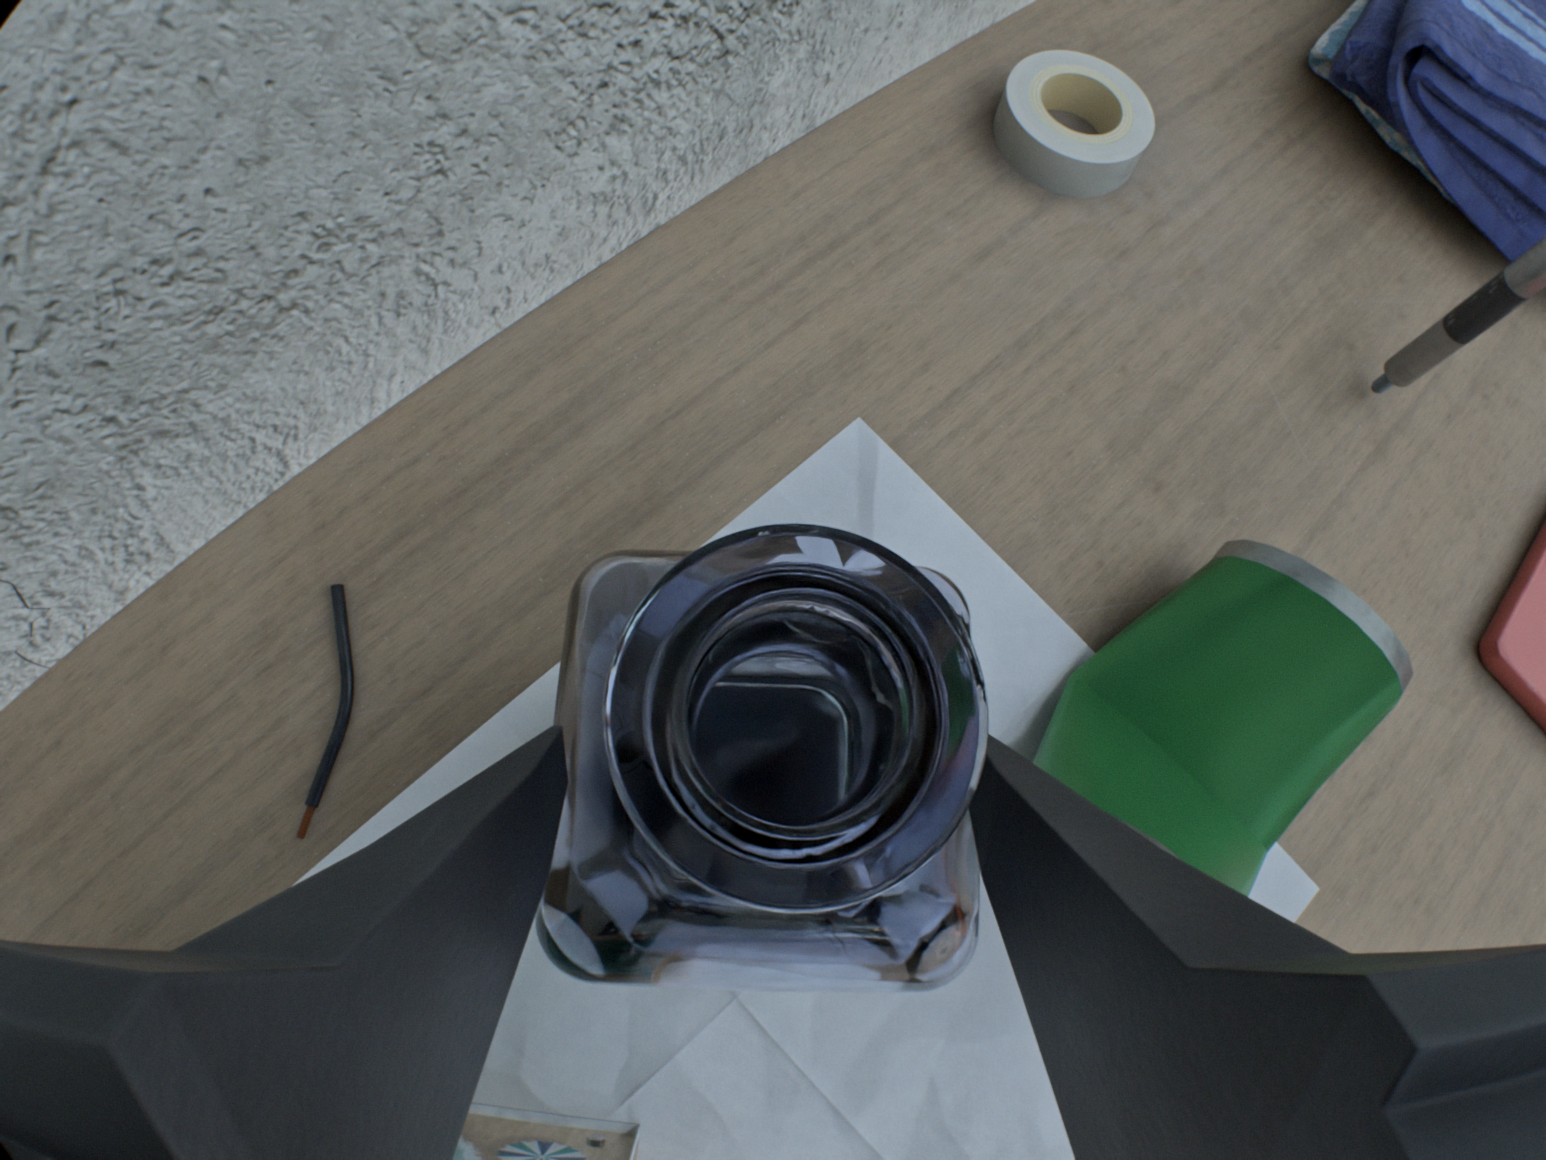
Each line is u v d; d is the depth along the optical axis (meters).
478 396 0.267
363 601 0.245
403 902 0.077
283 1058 0.060
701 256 0.289
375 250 0.248
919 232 0.300
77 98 0.150
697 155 0.325
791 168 0.304
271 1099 0.058
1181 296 0.301
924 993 0.225
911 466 0.272
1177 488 0.277
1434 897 0.243
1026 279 0.297
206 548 0.246
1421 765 0.256
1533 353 0.312
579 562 0.254
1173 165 0.321
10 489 0.209
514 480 0.260
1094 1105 0.085
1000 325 0.291
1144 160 0.320
